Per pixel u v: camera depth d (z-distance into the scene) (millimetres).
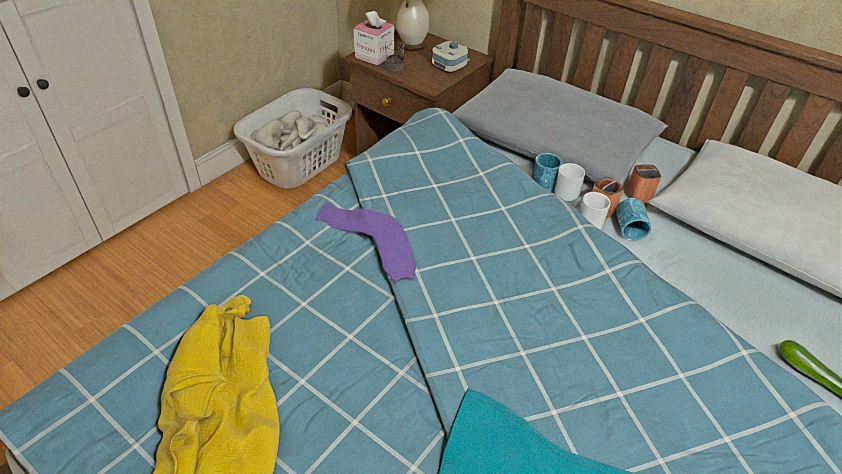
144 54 2216
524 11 2288
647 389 1327
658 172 1809
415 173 1864
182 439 1187
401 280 1546
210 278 1544
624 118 1982
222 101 2622
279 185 2725
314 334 1439
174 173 2571
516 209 1741
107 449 1220
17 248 2172
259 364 1296
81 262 2373
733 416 1285
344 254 1632
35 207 2156
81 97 2108
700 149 2087
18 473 1248
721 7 1856
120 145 2314
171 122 2442
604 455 1215
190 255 2417
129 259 2392
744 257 1702
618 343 1416
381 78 2350
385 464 1213
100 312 2197
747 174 1767
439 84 2264
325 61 3024
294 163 2612
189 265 2377
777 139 1962
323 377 1355
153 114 2360
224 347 1344
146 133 2381
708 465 1206
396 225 1682
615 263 1562
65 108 2081
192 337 1325
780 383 1313
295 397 1316
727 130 2049
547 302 1502
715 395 1322
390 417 1287
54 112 2051
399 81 2278
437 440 1253
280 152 2514
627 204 1738
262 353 1318
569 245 1627
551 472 1180
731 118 2019
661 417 1280
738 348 1378
